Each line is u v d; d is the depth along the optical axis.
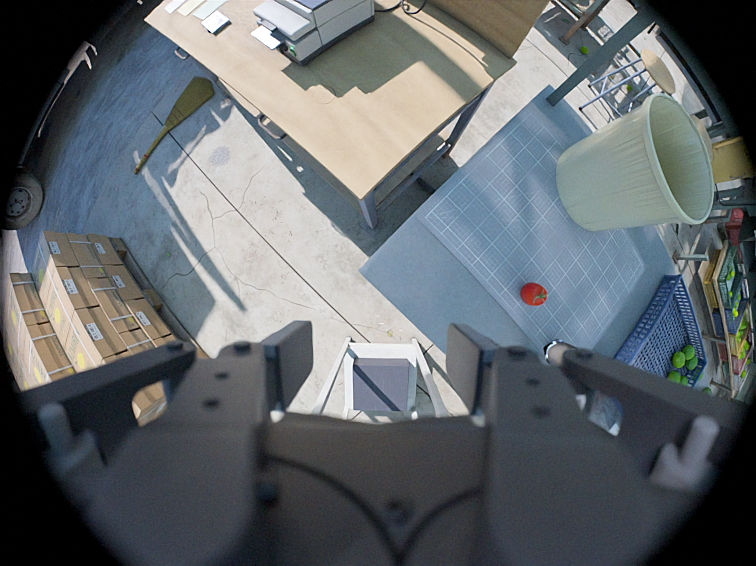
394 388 1.200
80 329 0.749
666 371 0.622
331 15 0.441
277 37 0.464
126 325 1.011
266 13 0.420
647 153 0.279
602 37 1.249
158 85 1.266
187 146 1.325
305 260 1.397
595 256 0.586
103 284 1.006
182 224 1.369
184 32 0.528
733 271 1.013
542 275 0.589
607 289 0.594
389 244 0.582
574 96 1.315
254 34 0.461
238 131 1.327
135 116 1.283
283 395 0.072
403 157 0.586
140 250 1.377
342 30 0.512
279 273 1.401
